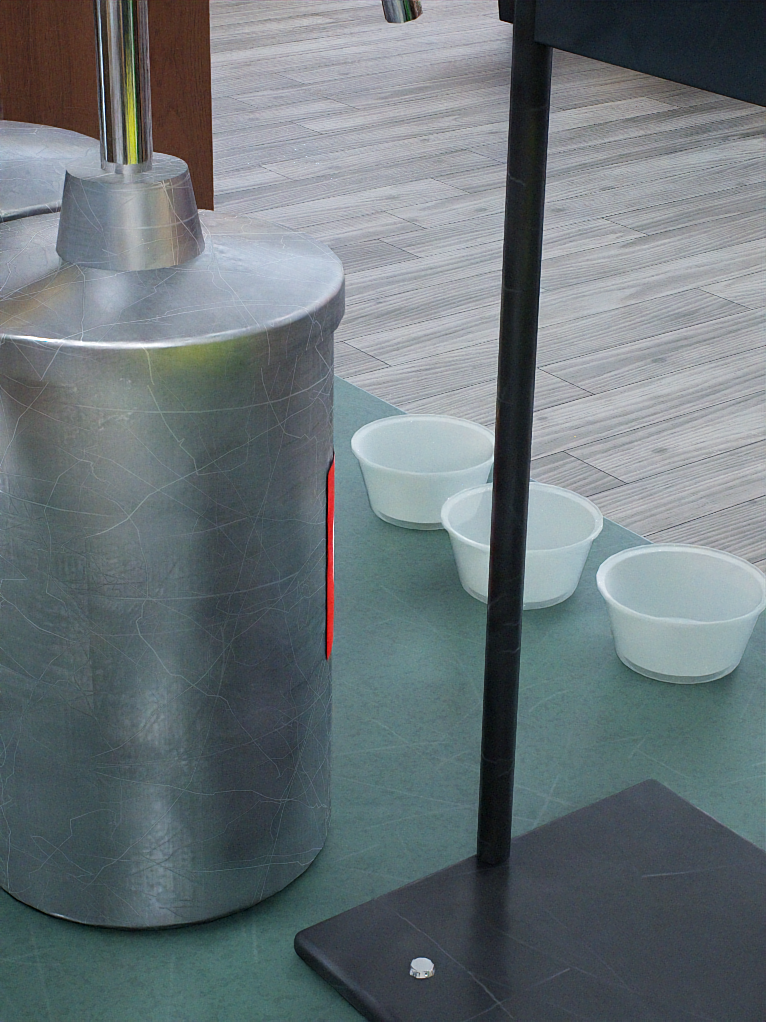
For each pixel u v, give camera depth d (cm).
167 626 52.3
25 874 56.8
